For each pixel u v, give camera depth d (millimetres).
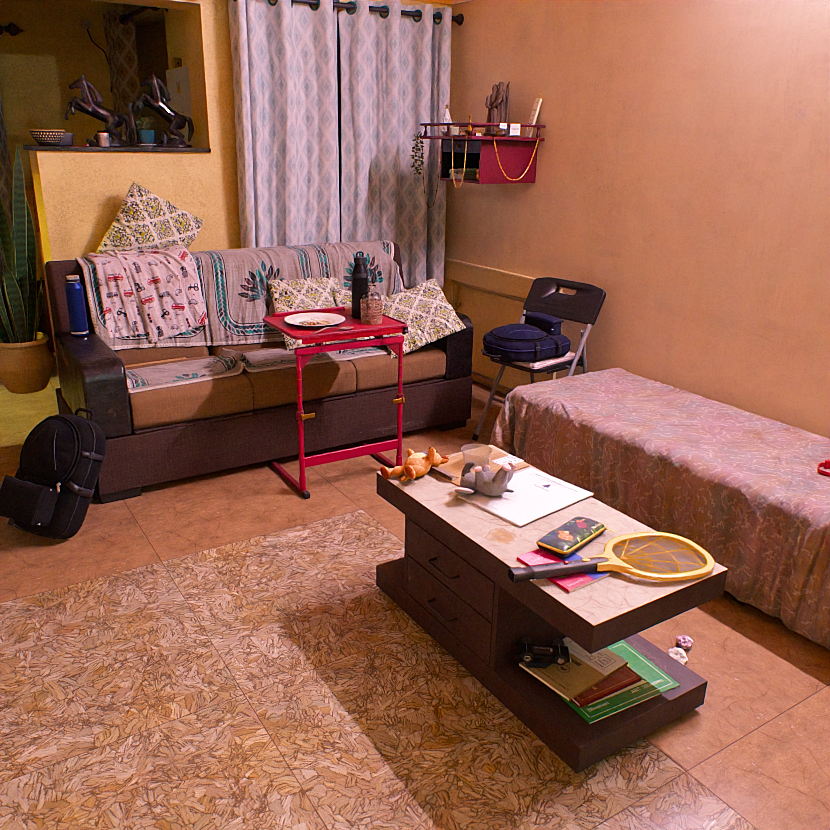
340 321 3157
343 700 2038
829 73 2641
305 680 2110
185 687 2074
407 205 4448
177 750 1861
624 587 1793
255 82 3695
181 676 2116
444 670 2161
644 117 3320
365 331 3100
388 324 3204
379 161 4252
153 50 5344
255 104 3727
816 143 2717
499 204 4230
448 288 4742
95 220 3628
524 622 2024
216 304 3642
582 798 1748
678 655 2187
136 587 2529
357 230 4248
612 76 3429
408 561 2311
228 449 3304
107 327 3380
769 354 3007
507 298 4314
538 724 1882
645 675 2001
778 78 2794
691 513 2550
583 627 1679
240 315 3699
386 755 1859
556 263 3928
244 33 3599
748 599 2437
